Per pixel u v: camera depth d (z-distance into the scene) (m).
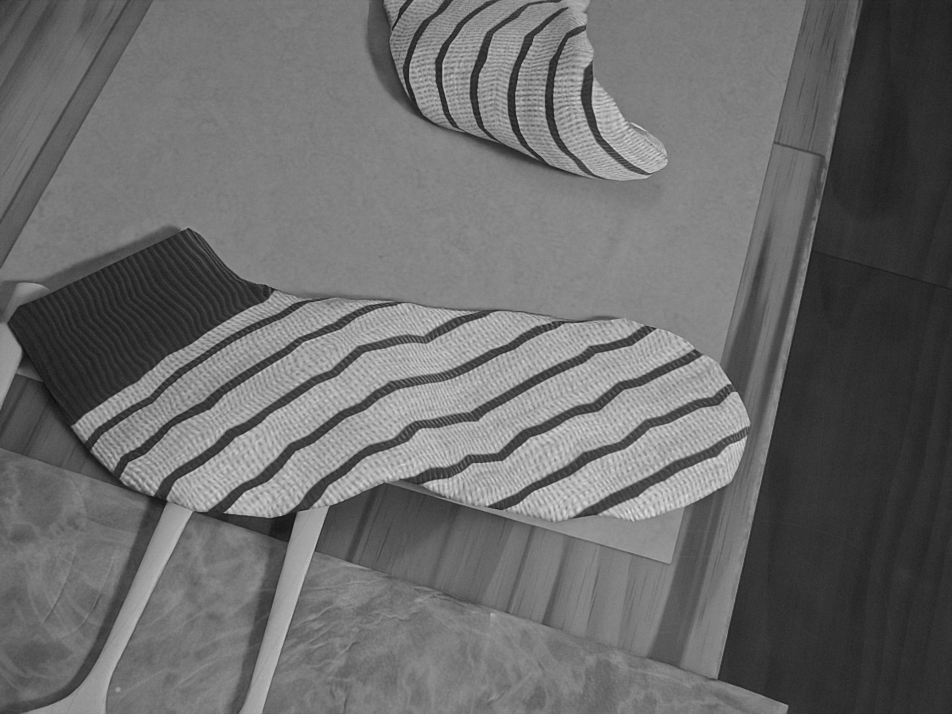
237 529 0.457
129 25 0.562
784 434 1.359
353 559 0.456
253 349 0.471
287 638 0.440
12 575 0.445
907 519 1.322
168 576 0.448
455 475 0.451
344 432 0.450
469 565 0.457
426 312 0.489
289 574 0.443
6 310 0.483
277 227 0.517
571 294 0.509
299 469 0.447
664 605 0.454
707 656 0.446
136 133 0.534
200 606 0.443
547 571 0.457
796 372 1.394
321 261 0.510
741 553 0.465
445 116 0.531
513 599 0.452
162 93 0.544
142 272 0.492
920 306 1.442
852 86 1.584
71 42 0.556
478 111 0.517
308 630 0.442
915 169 1.530
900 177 1.523
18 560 0.447
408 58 0.538
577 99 0.491
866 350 1.412
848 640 1.259
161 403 0.463
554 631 0.446
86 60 0.552
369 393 0.458
